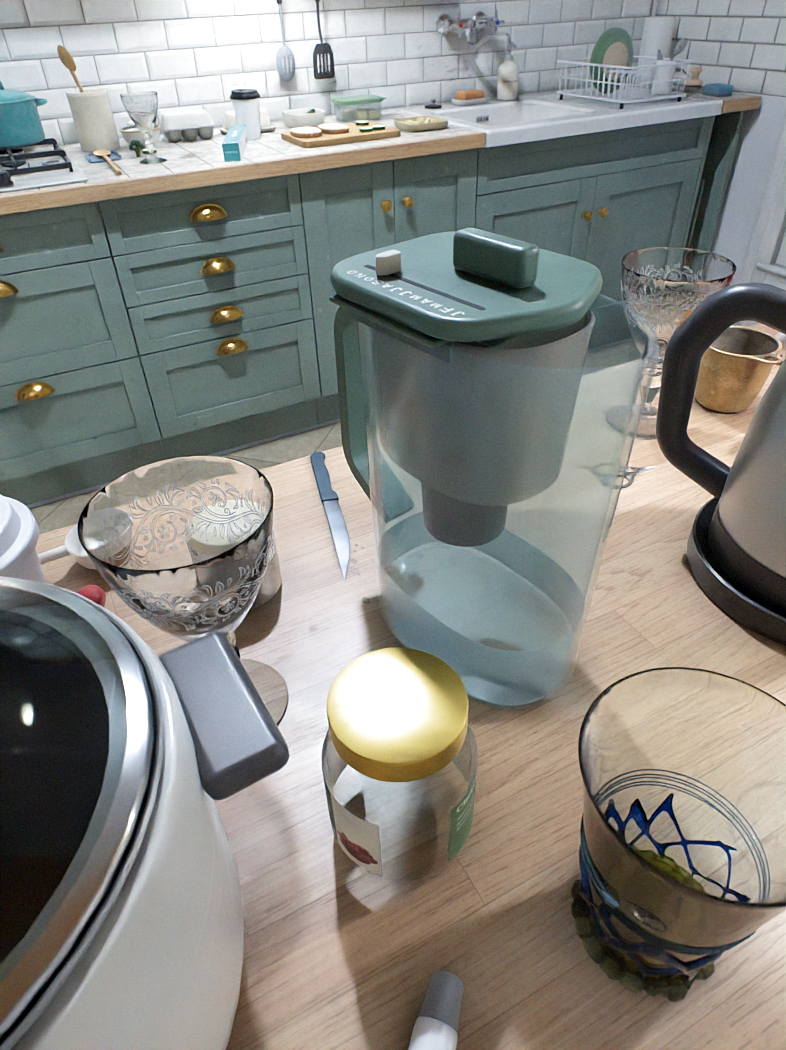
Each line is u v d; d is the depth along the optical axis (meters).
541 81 2.711
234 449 2.389
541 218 2.389
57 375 1.926
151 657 0.260
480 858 0.360
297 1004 0.311
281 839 0.372
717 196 2.719
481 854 0.362
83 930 0.182
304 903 0.345
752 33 2.472
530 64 2.653
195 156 1.929
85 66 2.037
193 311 2.011
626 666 0.457
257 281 2.042
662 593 0.509
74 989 0.174
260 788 0.396
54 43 1.976
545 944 0.327
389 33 2.368
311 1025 0.305
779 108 2.470
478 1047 0.296
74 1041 0.174
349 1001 0.311
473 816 0.378
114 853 0.192
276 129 2.254
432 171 2.107
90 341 1.925
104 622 0.262
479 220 2.272
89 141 2.006
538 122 2.167
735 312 0.440
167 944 0.210
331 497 0.612
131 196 1.736
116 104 2.121
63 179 1.710
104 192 1.704
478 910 0.340
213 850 0.257
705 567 0.501
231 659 0.293
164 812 0.211
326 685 0.453
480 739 0.416
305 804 0.387
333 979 0.318
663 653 0.464
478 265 0.328
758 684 0.442
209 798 0.270
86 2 1.960
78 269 1.806
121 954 0.185
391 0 2.314
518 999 0.310
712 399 0.705
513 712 0.431
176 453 2.297
